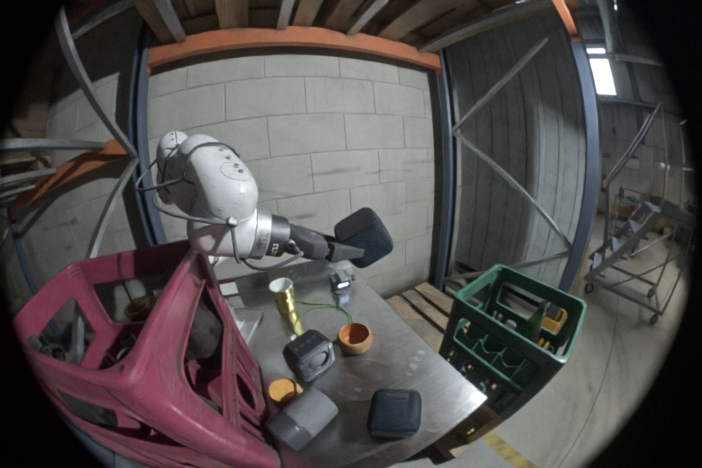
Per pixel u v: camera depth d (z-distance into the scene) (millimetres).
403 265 1618
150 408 53
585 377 376
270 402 297
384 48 971
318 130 1115
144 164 644
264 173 1056
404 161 1391
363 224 352
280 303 583
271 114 992
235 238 206
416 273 1711
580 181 742
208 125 874
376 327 519
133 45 489
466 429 428
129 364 59
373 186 1338
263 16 706
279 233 265
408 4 699
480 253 1660
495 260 1505
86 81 185
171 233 901
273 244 261
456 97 1470
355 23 759
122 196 721
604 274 848
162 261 275
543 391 508
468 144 1184
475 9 597
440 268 1610
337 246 286
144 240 829
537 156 1025
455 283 1801
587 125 437
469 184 1682
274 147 1044
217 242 211
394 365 389
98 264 203
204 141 220
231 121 920
